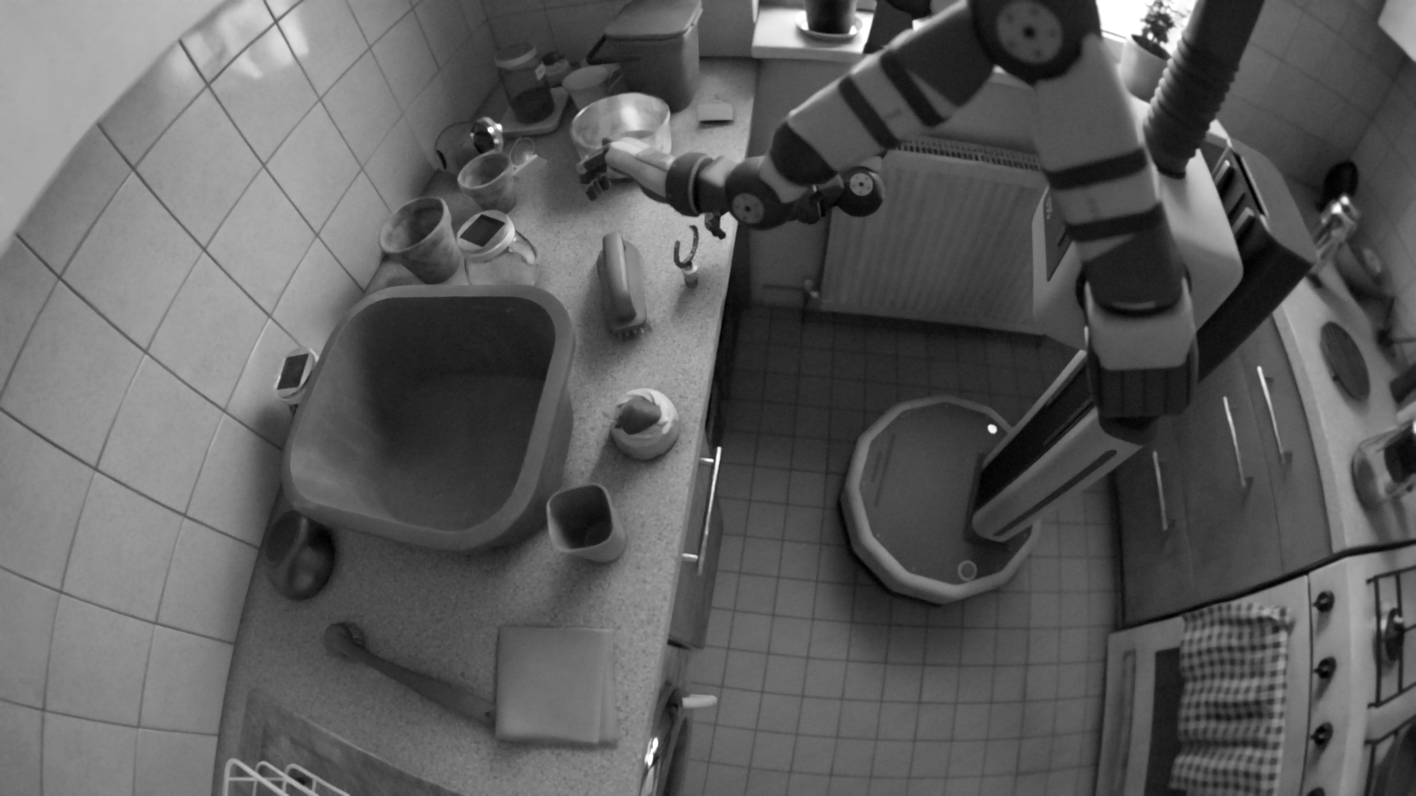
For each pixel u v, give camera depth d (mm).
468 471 655
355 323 617
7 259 233
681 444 647
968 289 1426
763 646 1324
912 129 345
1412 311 470
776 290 1746
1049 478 818
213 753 469
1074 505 1375
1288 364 626
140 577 416
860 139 376
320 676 538
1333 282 629
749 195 470
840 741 1176
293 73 578
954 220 1228
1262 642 517
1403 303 501
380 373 670
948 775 1083
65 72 132
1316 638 425
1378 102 445
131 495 416
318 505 491
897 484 1246
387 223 764
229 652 544
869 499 1237
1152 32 689
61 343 316
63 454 322
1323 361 558
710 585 1200
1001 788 1033
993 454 1151
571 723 498
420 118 895
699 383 684
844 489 1283
